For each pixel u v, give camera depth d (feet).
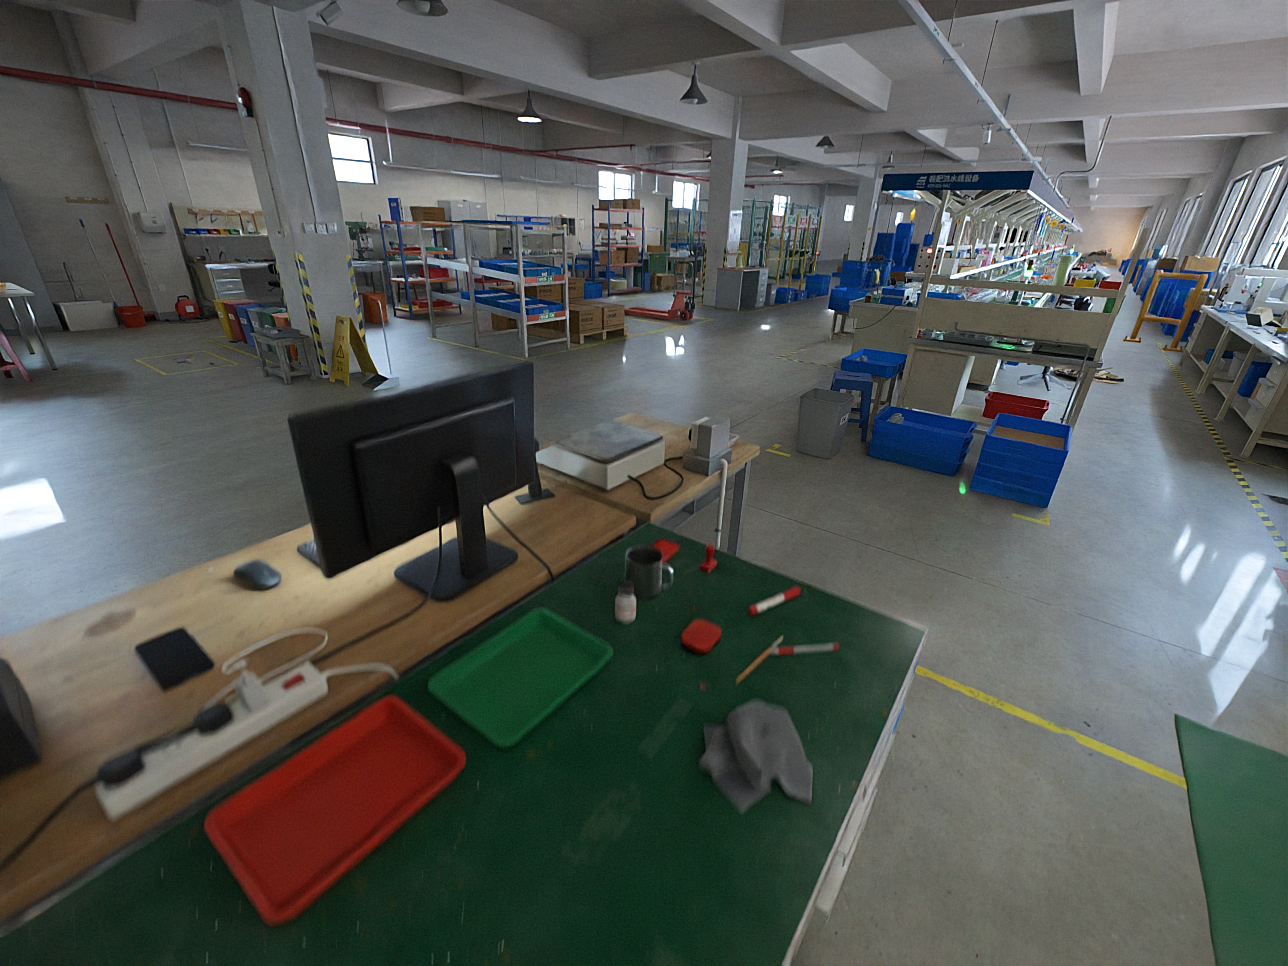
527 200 42.143
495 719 2.853
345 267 17.527
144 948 1.937
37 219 22.980
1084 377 13.299
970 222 24.504
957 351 13.279
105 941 1.952
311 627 3.469
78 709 2.851
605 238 39.701
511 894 2.126
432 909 2.072
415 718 2.741
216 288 26.458
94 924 1.997
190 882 2.131
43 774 2.519
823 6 17.694
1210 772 5.514
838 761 2.701
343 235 17.224
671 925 2.047
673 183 55.578
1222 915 4.343
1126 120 33.486
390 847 2.271
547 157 42.524
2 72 20.550
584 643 3.342
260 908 1.972
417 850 2.264
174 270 26.294
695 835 2.352
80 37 21.725
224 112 26.759
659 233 55.987
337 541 3.289
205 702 2.915
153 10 17.389
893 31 17.067
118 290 25.510
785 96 30.935
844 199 92.864
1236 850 4.812
